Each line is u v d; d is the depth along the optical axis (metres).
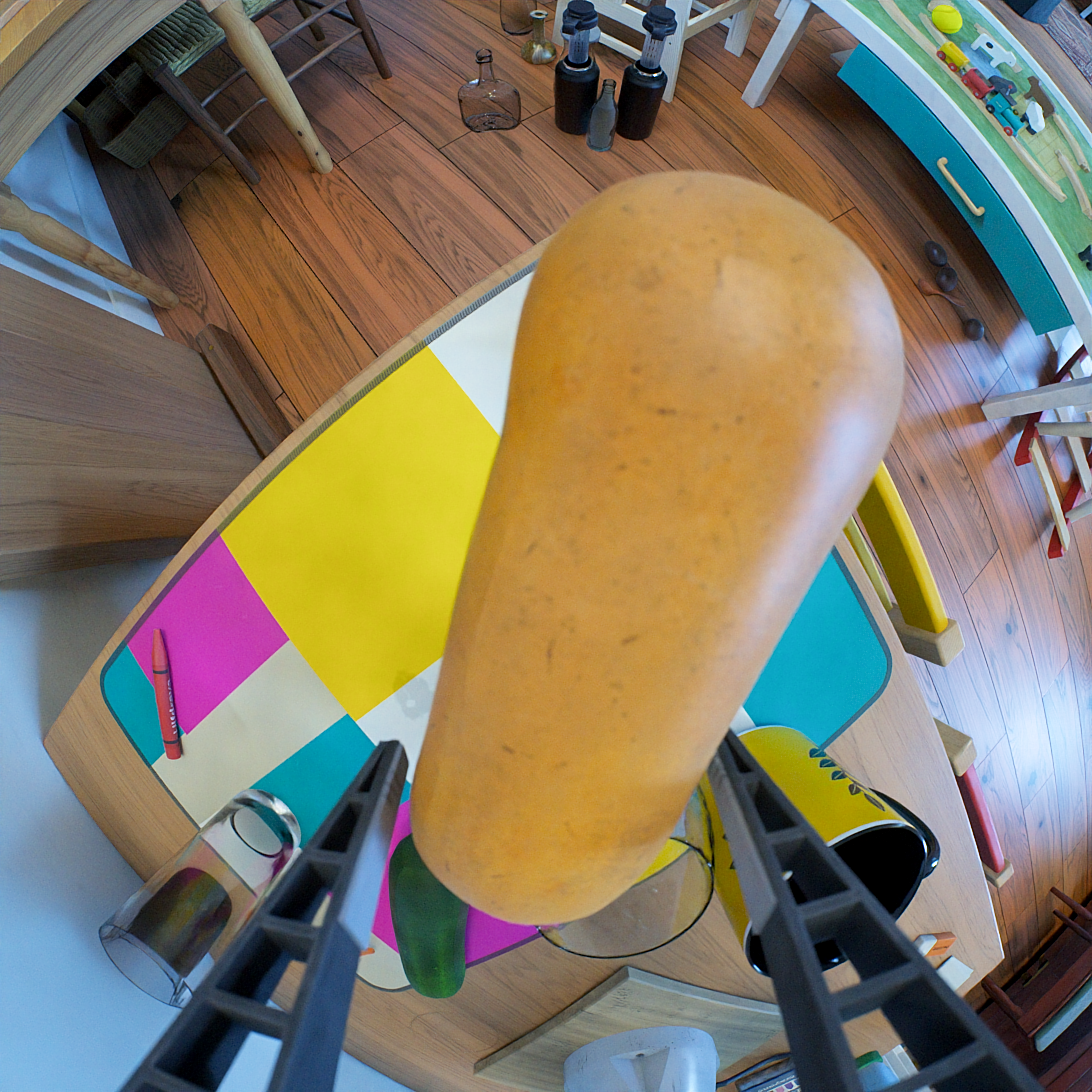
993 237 0.596
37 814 0.216
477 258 0.920
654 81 0.701
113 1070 0.117
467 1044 0.278
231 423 0.796
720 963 0.274
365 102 0.884
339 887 0.059
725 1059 0.267
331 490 0.248
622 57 0.884
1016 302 0.932
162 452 0.532
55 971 0.141
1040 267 0.535
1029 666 0.997
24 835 0.193
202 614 0.251
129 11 0.251
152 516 0.449
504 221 0.915
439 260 0.919
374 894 0.065
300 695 0.254
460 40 0.873
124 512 0.404
